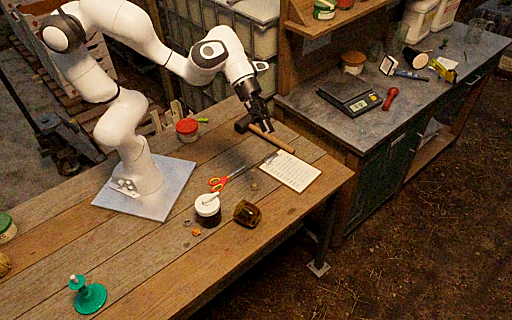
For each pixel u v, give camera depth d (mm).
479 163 2549
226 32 1053
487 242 2108
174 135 1694
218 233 1295
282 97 1783
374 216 2277
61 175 2663
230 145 1625
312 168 1494
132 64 3726
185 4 2043
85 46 1079
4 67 3866
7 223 1279
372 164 1698
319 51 1815
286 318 1855
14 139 2989
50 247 1288
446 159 2596
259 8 1682
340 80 1756
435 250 2089
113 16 947
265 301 1922
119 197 1418
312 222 2267
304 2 1551
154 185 1421
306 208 1355
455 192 2380
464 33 2158
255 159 1554
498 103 3025
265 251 1843
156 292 1148
